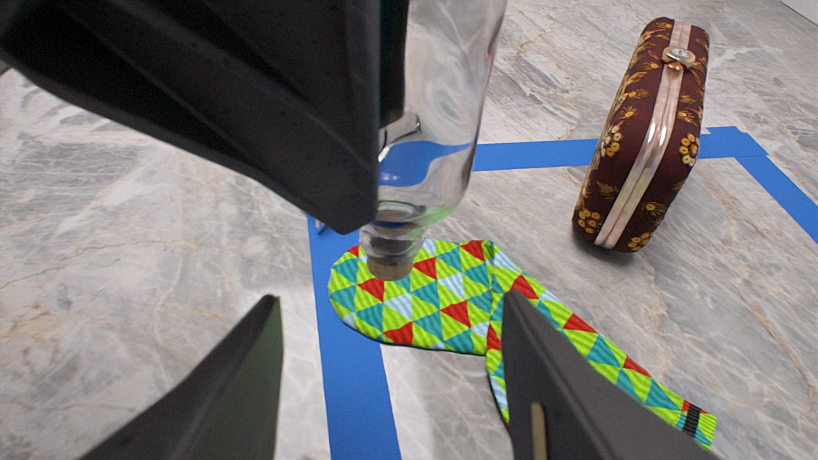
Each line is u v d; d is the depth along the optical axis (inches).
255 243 13.01
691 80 12.90
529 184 15.50
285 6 3.37
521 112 18.16
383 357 11.12
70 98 3.36
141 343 10.84
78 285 11.69
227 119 4.11
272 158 4.39
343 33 3.48
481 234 13.90
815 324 12.74
